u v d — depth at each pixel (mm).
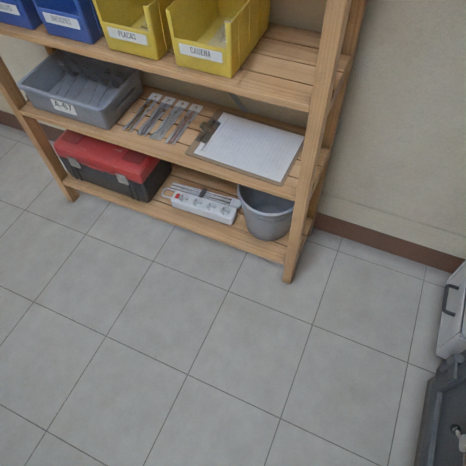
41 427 1216
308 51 911
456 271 1347
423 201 1243
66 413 1236
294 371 1282
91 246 1584
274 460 1144
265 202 1482
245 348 1330
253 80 858
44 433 1206
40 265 1543
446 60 888
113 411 1234
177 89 1310
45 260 1555
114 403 1247
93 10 918
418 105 1000
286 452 1154
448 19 824
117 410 1235
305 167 944
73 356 1336
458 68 891
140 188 1442
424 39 873
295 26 973
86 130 1233
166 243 1579
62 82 1342
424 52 895
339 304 1407
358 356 1302
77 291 1473
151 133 1215
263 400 1236
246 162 1127
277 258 1363
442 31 846
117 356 1331
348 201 1388
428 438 1000
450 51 870
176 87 1305
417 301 1403
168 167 1567
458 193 1162
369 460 1135
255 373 1283
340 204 1418
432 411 1035
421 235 1367
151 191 1500
